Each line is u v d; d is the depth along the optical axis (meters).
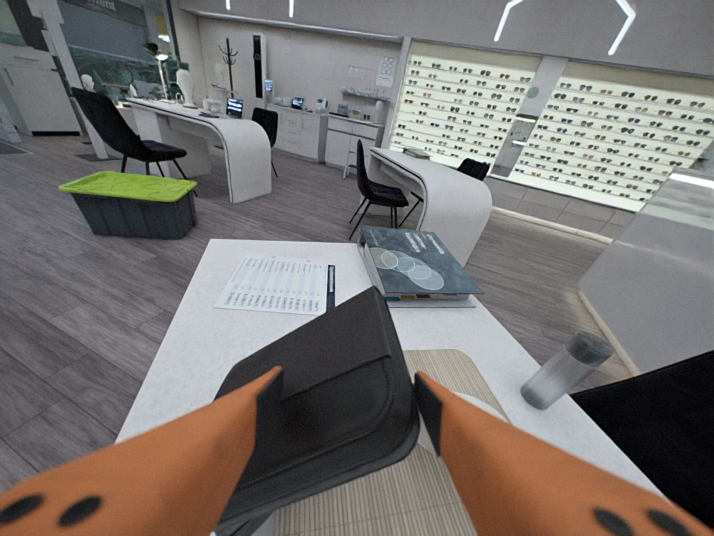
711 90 2.756
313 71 4.524
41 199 1.986
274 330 0.387
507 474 0.051
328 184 3.805
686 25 2.604
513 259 2.635
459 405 0.079
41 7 2.261
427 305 0.503
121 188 1.697
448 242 1.945
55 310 1.176
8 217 1.714
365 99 4.410
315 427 0.094
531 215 3.919
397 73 3.732
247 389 0.085
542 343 1.588
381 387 0.093
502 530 0.050
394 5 3.412
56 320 1.134
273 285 0.474
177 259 1.653
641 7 2.659
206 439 0.057
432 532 0.225
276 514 0.217
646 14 2.667
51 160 2.692
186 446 0.053
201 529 0.053
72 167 2.632
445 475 0.263
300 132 4.701
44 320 1.124
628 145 3.204
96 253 1.563
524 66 3.230
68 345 1.048
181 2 4.505
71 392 0.907
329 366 0.116
